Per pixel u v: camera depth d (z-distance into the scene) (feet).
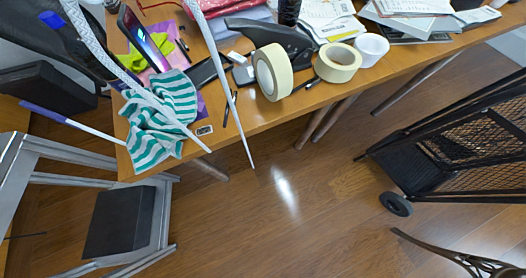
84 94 3.865
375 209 3.102
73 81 3.696
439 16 1.389
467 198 1.922
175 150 0.981
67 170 3.478
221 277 2.704
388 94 4.214
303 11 1.419
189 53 1.410
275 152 3.595
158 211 2.678
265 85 1.166
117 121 1.136
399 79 4.417
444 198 2.168
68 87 3.515
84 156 1.565
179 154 0.985
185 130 0.637
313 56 1.379
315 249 2.850
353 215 3.064
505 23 1.532
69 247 2.901
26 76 2.995
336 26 1.350
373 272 2.710
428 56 1.364
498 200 1.665
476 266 1.798
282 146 3.652
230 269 2.747
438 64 2.444
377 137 3.718
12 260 2.630
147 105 0.986
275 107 1.170
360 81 1.261
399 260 2.773
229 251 2.852
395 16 1.392
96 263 2.397
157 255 2.342
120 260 2.409
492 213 3.053
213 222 3.041
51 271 2.761
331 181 3.325
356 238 2.911
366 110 4.020
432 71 2.557
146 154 0.995
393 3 1.441
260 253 2.835
